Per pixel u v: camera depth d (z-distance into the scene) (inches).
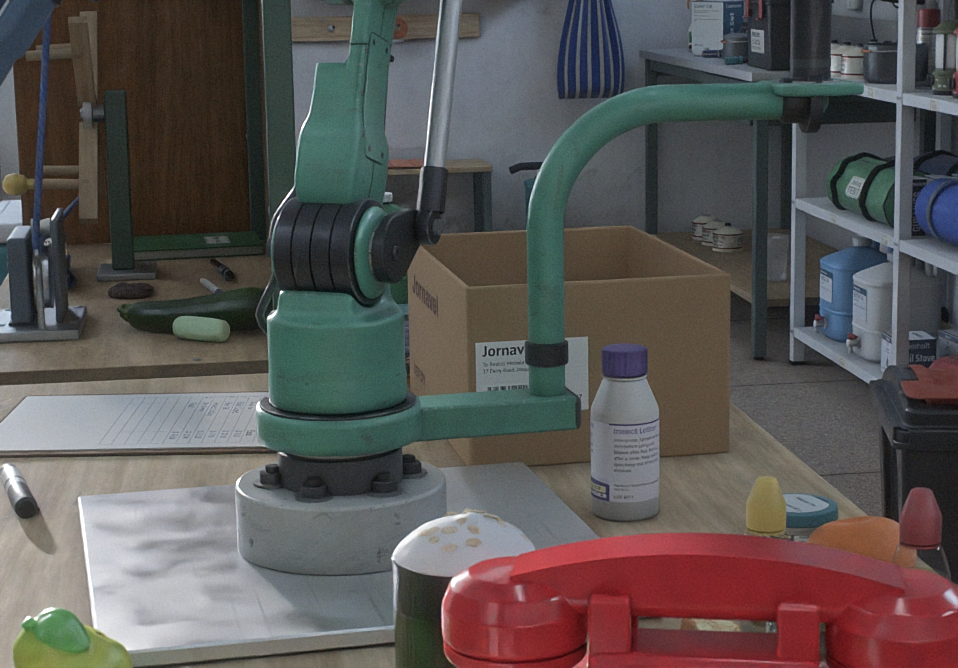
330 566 49.43
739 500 57.35
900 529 44.01
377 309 50.67
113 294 98.12
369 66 50.50
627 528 54.79
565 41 284.37
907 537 43.79
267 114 80.80
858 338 215.23
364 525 49.33
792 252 233.22
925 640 29.80
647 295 61.27
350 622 46.00
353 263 49.39
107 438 65.57
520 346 60.75
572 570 31.14
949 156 218.01
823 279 227.04
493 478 58.39
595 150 52.61
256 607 47.18
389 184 289.23
